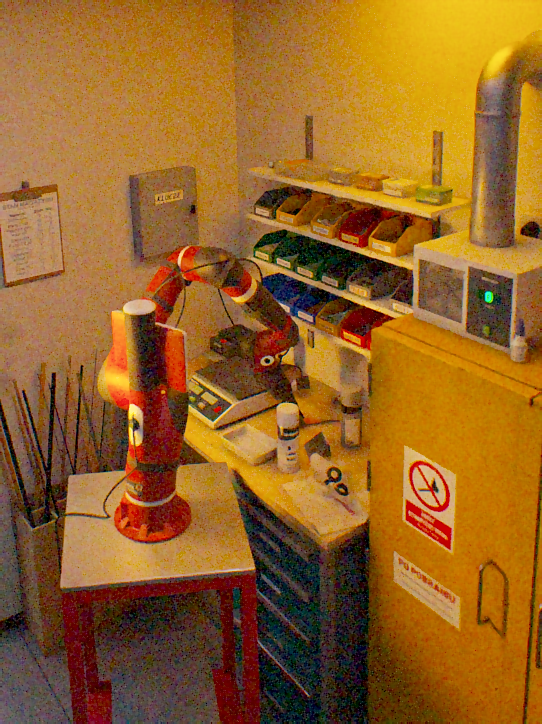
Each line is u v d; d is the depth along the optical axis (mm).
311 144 2636
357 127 2447
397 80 2276
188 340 3062
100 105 2677
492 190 1802
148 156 2816
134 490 1977
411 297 2238
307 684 2208
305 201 2654
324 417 2565
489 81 1760
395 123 2310
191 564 1873
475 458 1664
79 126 2648
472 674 1776
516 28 1923
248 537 2339
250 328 3150
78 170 2675
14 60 2485
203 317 3082
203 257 2178
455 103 2115
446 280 1837
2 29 2447
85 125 2660
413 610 1911
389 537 1942
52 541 2637
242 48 2889
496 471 1622
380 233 2262
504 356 1689
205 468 2263
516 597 1625
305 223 2538
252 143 2933
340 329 2423
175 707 2203
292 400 2484
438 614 1837
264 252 2683
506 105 1751
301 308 2603
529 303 1691
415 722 1973
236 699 2347
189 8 2801
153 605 2921
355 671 2202
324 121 2573
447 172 2176
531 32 1891
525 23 1900
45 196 2603
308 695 2174
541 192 1938
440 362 1704
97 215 2745
